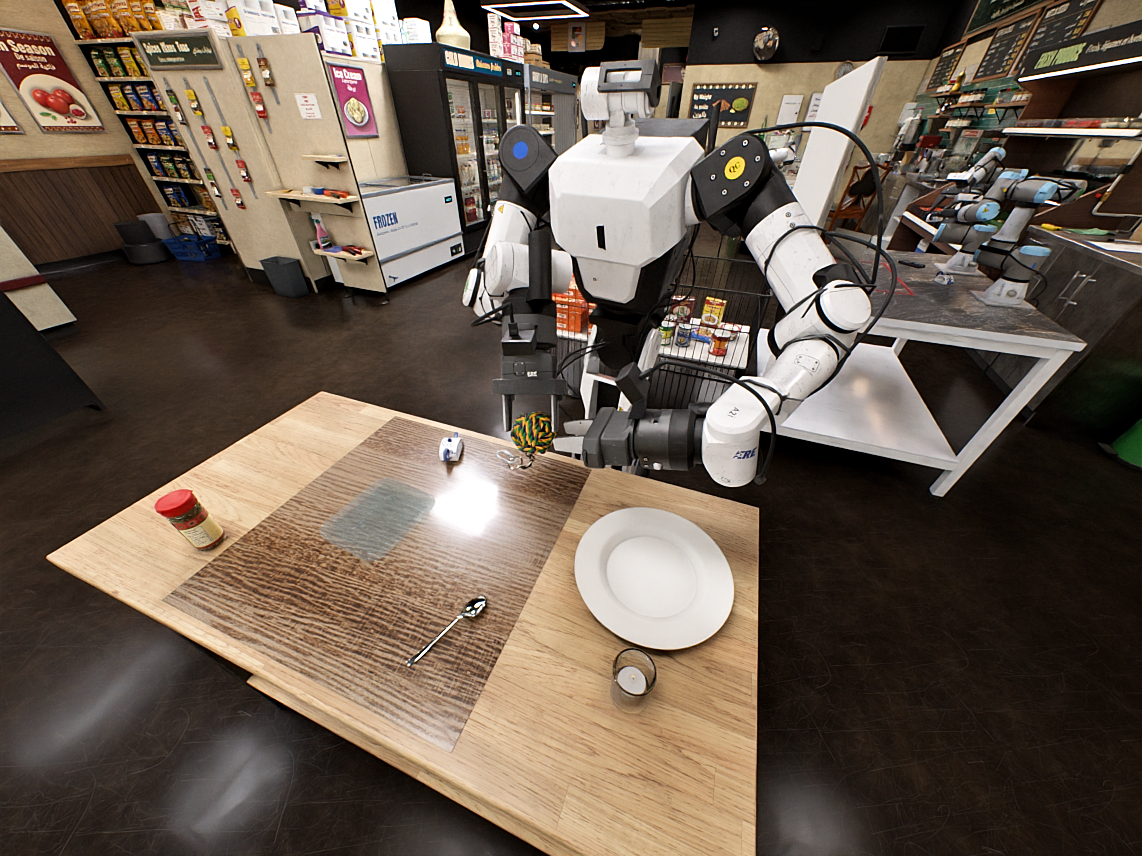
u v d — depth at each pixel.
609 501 0.823
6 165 3.975
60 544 1.654
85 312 3.560
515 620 0.623
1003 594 1.539
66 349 3.004
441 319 3.565
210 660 1.311
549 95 6.847
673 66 12.294
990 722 1.208
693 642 0.577
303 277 3.912
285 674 0.559
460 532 0.754
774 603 1.495
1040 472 2.090
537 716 0.524
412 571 0.688
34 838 0.988
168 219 5.194
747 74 7.979
